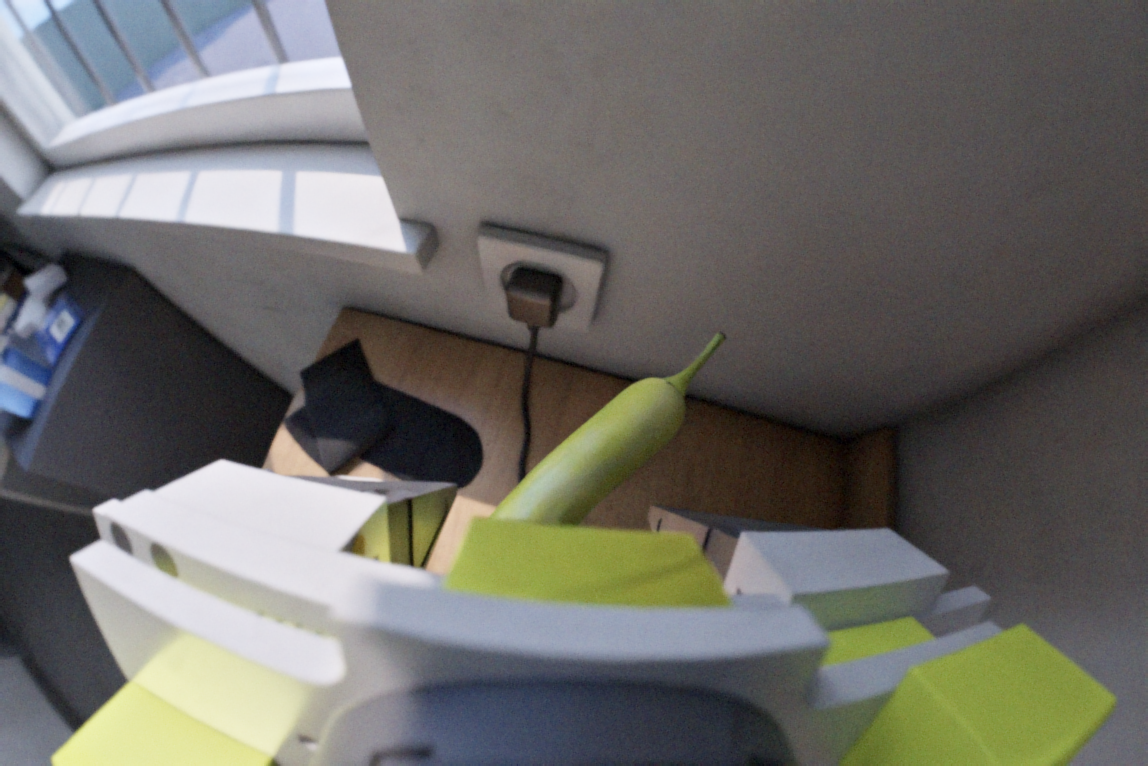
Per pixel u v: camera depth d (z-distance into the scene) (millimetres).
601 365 372
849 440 355
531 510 111
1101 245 74
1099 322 101
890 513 266
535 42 124
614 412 126
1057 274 103
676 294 249
